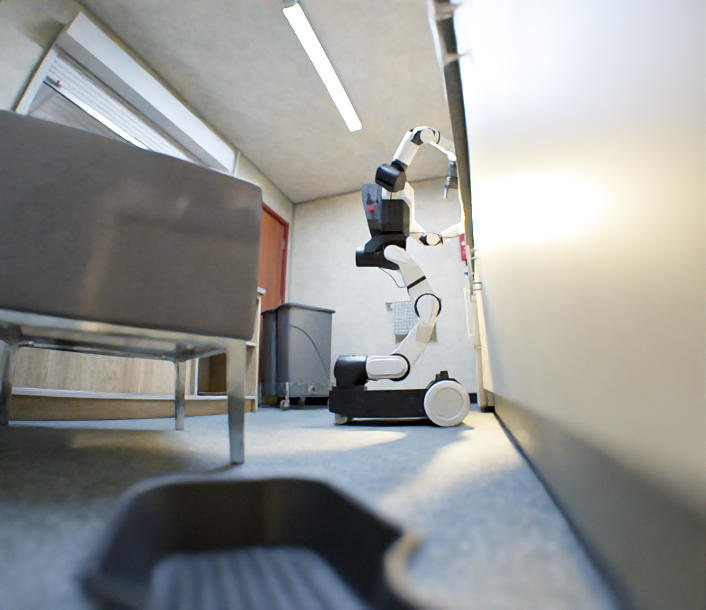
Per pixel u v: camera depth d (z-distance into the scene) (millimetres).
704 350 55
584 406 141
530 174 210
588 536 275
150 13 1587
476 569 268
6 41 1021
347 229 3844
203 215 764
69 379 1117
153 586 215
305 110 2638
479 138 533
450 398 1450
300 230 4038
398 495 518
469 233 1577
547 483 482
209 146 2449
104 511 353
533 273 247
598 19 73
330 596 228
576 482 335
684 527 127
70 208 561
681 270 62
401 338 3386
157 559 251
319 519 331
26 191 502
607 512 237
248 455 830
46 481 411
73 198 567
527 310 290
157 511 283
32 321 501
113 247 616
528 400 309
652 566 150
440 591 237
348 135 2976
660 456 72
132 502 249
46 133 535
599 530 250
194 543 297
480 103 422
